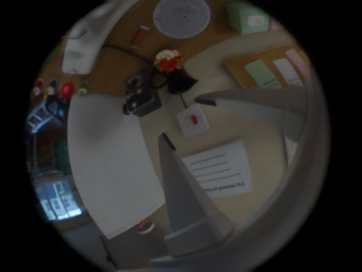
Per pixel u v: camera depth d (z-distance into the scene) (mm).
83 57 54
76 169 157
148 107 249
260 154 188
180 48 204
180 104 313
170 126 345
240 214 211
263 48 104
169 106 339
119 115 359
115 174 266
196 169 297
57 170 806
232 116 227
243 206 209
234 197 231
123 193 258
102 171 232
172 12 71
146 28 97
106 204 190
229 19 78
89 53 56
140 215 259
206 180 279
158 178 416
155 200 344
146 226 328
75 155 168
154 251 391
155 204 334
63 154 1072
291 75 77
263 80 146
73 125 180
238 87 203
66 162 1097
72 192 1130
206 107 265
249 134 204
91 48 51
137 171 343
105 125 293
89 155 212
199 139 289
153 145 407
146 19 78
